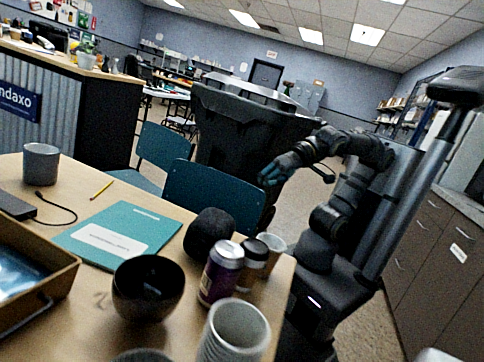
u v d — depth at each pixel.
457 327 1.172
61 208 0.668
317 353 1.107
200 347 0.326
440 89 0.726
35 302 0.386
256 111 1.693
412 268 1.745
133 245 0.606
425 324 1.389
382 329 1.735
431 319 1.359
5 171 0.748
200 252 0.607
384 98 8.092
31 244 0.468
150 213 0.751
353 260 1.025
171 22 9.576
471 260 1.248
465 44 4.060
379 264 0.891
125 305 0.385
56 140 1.863
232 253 0.493
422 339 1.366
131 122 2.223
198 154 2.082
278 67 8.860
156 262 0.487
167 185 1.156
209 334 0.303
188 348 0.430
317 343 1.132
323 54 8.334
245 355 0.291
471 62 3.610
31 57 1.763
